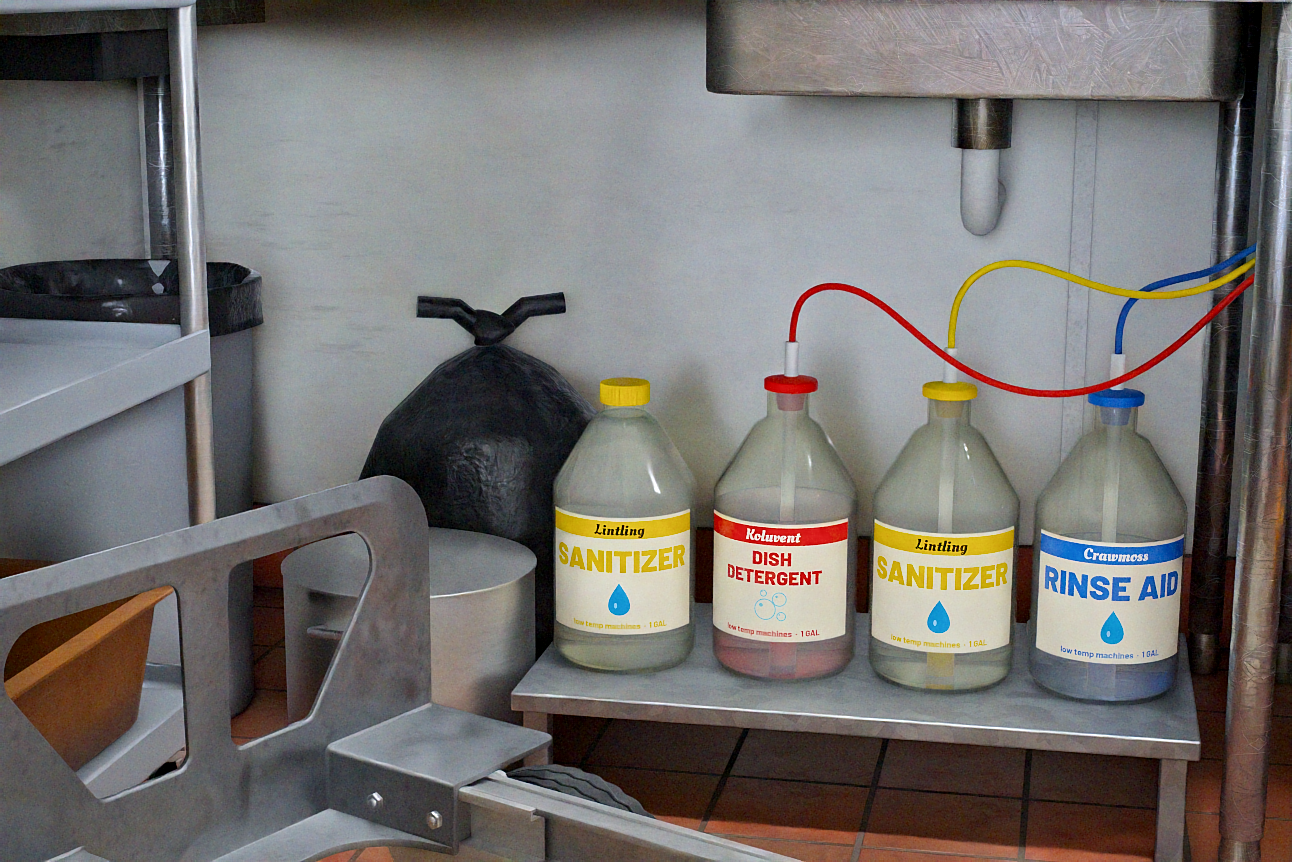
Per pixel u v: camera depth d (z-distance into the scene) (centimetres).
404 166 271.9
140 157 278.7
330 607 208.9
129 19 222.0
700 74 261.9
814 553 207.7
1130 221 255.3
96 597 130.8
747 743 230.7
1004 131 224.6
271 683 249.4
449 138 269.9
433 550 216.6
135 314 217.8
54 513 223.6
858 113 259.0
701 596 275.6
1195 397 258.1
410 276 274.8
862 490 268.8
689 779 220.4
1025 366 261.4
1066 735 197.6
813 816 210.8
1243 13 189.2
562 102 266.1
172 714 188.8
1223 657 260.5
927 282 261.7
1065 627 204.3
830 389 266.9
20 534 226.6
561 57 264.9
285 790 147.0
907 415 265.6
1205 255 254.4
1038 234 257.8
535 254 270.9
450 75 268.2
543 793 143.6
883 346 264.4
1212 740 232.3
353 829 147.4
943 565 204.3
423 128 270.3
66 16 208.3
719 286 267.0
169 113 266.4
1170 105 251.6
